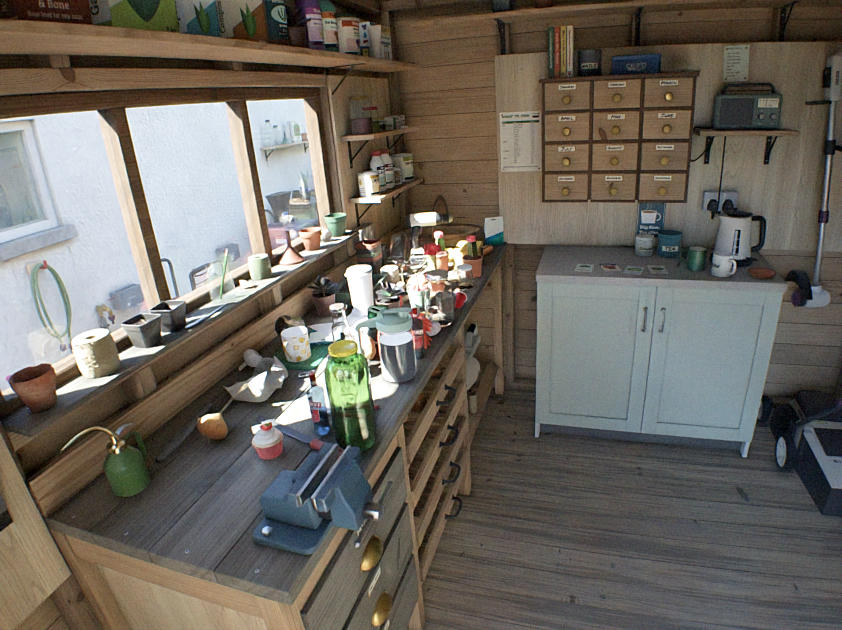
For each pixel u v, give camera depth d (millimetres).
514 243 2749
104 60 1123
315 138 2040
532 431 2623
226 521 940
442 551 1943
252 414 1286
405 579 1407
